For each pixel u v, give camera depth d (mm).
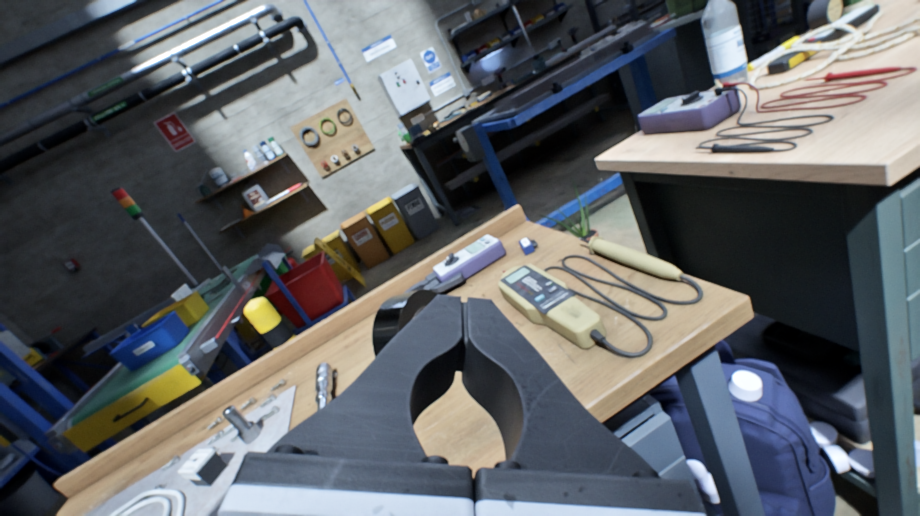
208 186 3922
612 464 88
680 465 577
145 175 3756
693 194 821
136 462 786
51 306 3809
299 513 66
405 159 4380
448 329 121
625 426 551
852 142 504
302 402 680
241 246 4140
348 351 766
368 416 92
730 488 553
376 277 3775
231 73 3743
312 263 2632
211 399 820
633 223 2355
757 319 1038
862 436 792
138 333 1583
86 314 3906
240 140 3900
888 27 779
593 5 4401
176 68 3619
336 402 94
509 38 4171
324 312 2419
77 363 3879
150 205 3827
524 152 4741
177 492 601
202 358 1387
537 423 95
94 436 1310
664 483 76
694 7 2187
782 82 775
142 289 3986
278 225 4189
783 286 745
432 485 71
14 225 3578
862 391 781
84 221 3714
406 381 102
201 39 3446
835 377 827
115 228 3795
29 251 3655
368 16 3939
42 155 3510
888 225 511
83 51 3412
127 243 3853
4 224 3556
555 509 70
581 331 456
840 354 862
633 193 926
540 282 583
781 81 776
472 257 782
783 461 711
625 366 420
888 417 645
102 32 3416
